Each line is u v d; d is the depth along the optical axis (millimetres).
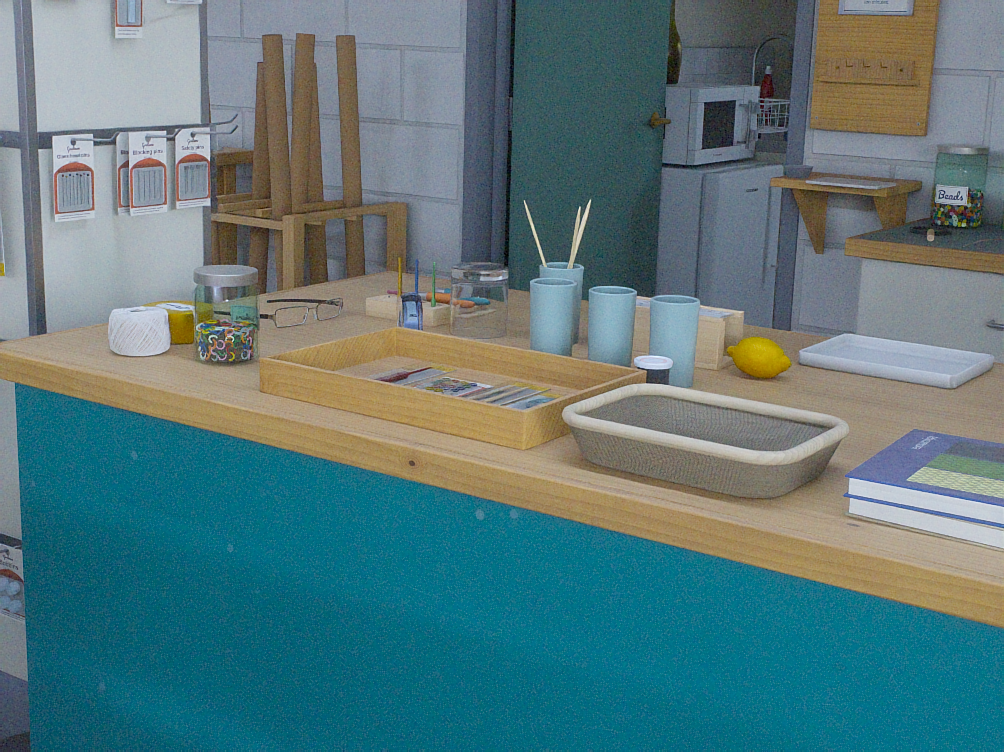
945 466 1351
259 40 4494
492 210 4207
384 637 1616
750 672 1362
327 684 1678
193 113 2363
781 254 3641
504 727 1541
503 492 1451
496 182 4184
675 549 1385
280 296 2271
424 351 1859
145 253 2327
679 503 1358
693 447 1369
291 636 1698
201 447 1730
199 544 1761
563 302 1851
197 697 1810
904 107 3387
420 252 4278
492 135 4155
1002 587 1183
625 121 4709
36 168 2139
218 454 1716
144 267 2330
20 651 2342
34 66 2110
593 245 4646
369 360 1847
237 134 4609
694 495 1379
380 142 4292
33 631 1976
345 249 4439
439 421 1560
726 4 5970
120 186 2236
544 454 1494
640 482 1413
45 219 2166
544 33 4212
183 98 2341
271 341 1964
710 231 4965
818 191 3497
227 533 1730
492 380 1772
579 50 4395
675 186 5010
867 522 1319
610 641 1445
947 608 1212
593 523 1396
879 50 3397
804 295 3624
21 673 2350
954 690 1253
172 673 1829
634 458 1422
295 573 1677
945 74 3344
